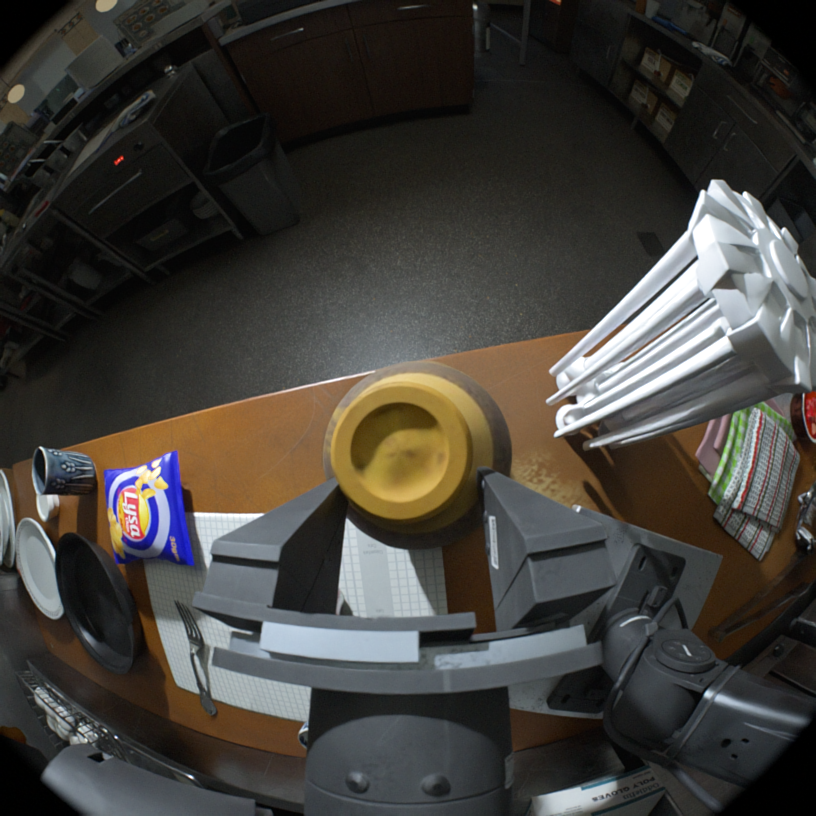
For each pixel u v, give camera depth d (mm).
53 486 267
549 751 205
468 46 993
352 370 1266
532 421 298
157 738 214
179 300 1472
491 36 1794
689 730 69
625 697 130
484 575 277
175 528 291
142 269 1346
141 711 265
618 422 242
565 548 81
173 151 800
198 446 337
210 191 1082
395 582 286
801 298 55
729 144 680
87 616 313
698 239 80
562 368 261
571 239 1261
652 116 1207
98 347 1534
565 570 77
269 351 1330
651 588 224
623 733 112
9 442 1632
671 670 113
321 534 127
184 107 802
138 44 599
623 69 1079
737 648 194
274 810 272
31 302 1101
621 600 228
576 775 151
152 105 646
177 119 778
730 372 115
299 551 102
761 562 216
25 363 1749
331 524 142
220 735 260
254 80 1019
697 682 91
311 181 1507
